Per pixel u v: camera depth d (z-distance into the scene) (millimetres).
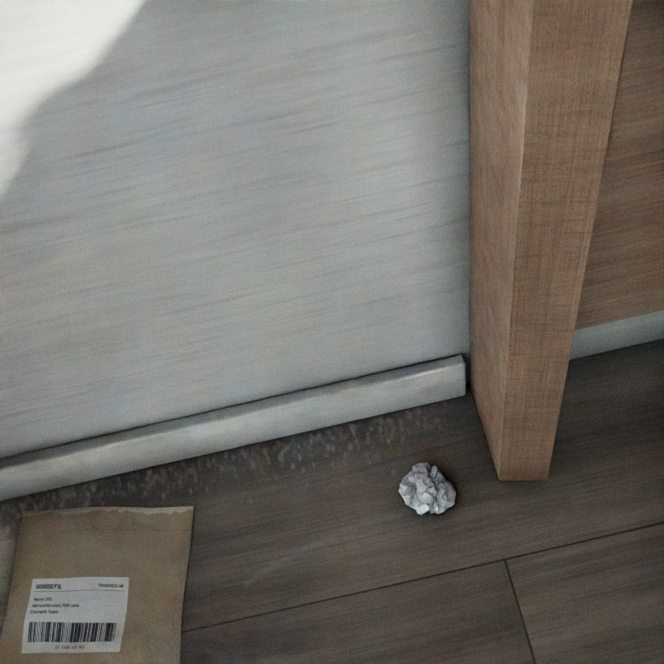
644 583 890
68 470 980
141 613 925
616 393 990
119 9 539
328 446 997
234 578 940
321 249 768
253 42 578
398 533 943
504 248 648
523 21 464
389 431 999
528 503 942
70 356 829
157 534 966
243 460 1002
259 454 1004
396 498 961
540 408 809
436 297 861
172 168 657
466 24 597
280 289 804
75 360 836
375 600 913
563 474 953
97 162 638
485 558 920
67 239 698
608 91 489
